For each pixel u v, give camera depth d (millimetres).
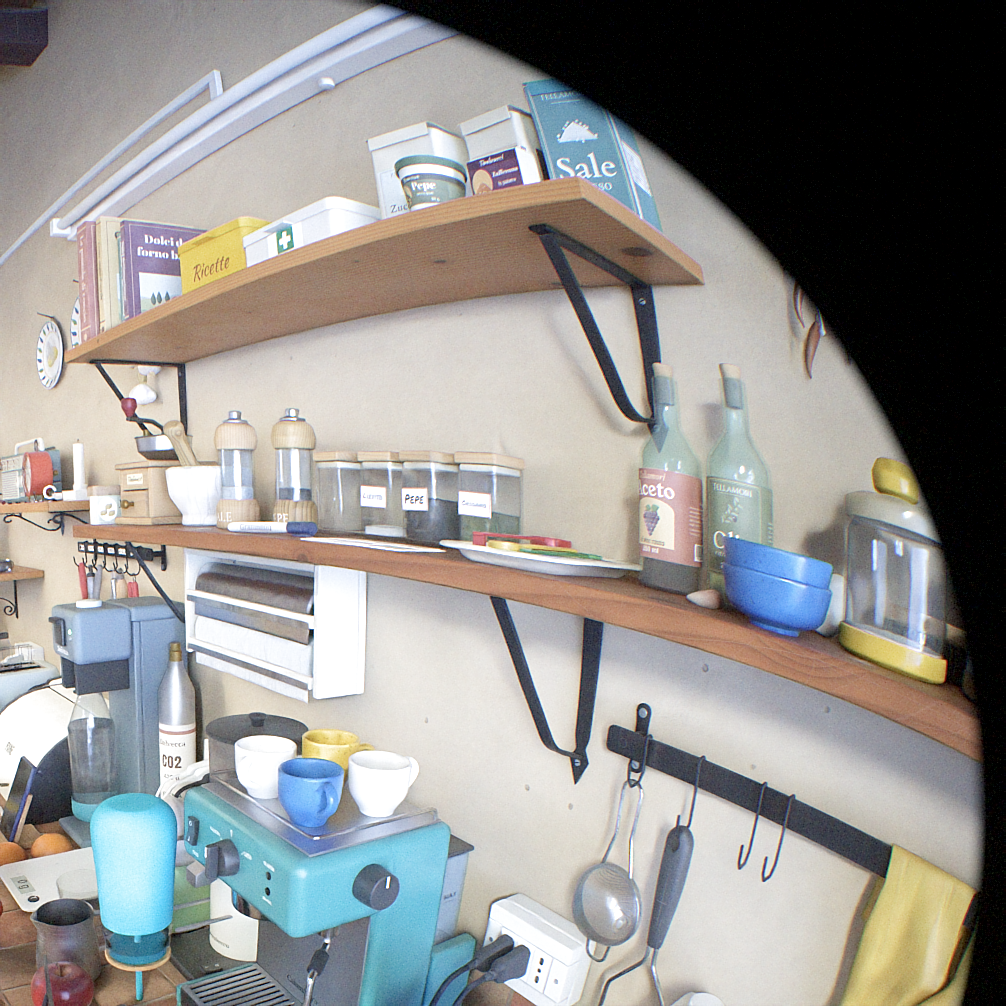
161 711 1323
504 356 627
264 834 730
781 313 316
